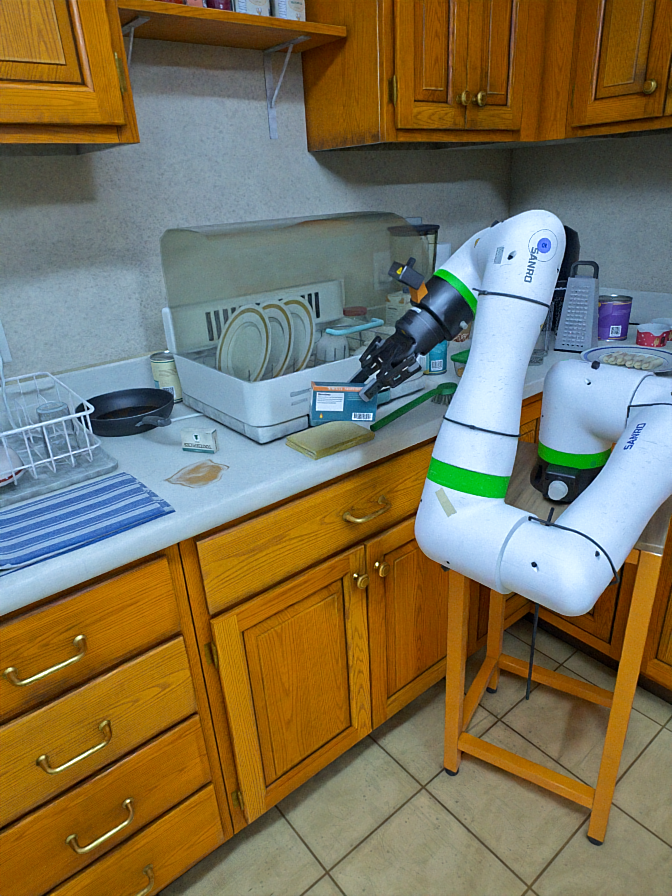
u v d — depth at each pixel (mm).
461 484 865
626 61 1457
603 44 1494
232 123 1440
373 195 1771
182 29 1210
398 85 1328
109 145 1107
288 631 1166
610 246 1938
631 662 1100
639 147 1785
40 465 1075
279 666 1178
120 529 897
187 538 938
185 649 1024
